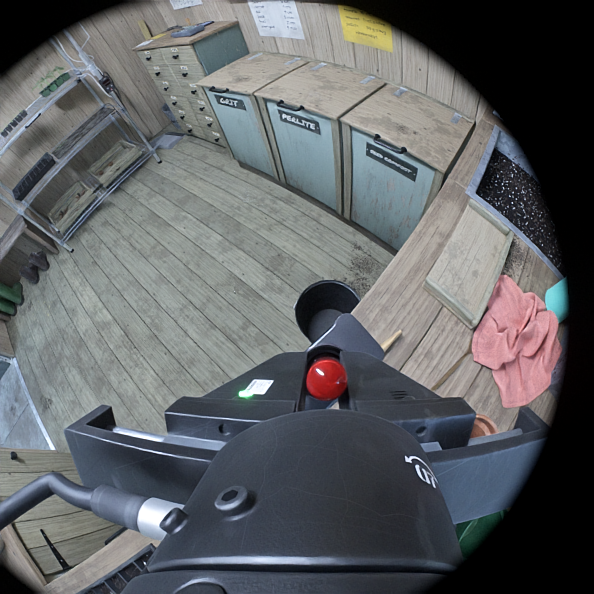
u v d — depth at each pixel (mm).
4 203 1708
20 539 535
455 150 659
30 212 1947
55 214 2043
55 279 2044
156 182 2034
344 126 850
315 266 1468
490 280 376
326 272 1442
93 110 1736
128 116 1633
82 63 1349
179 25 1245
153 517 55
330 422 50
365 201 1156
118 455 73
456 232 430
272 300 1478
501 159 508
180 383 1478
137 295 1731
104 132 1953
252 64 1121
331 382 90
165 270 1727
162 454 69
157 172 2076
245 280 1555
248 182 1773
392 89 819
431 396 84
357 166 1005
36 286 2110
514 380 328
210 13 1025
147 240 1853
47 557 556
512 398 317
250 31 1056
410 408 67
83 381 1661
